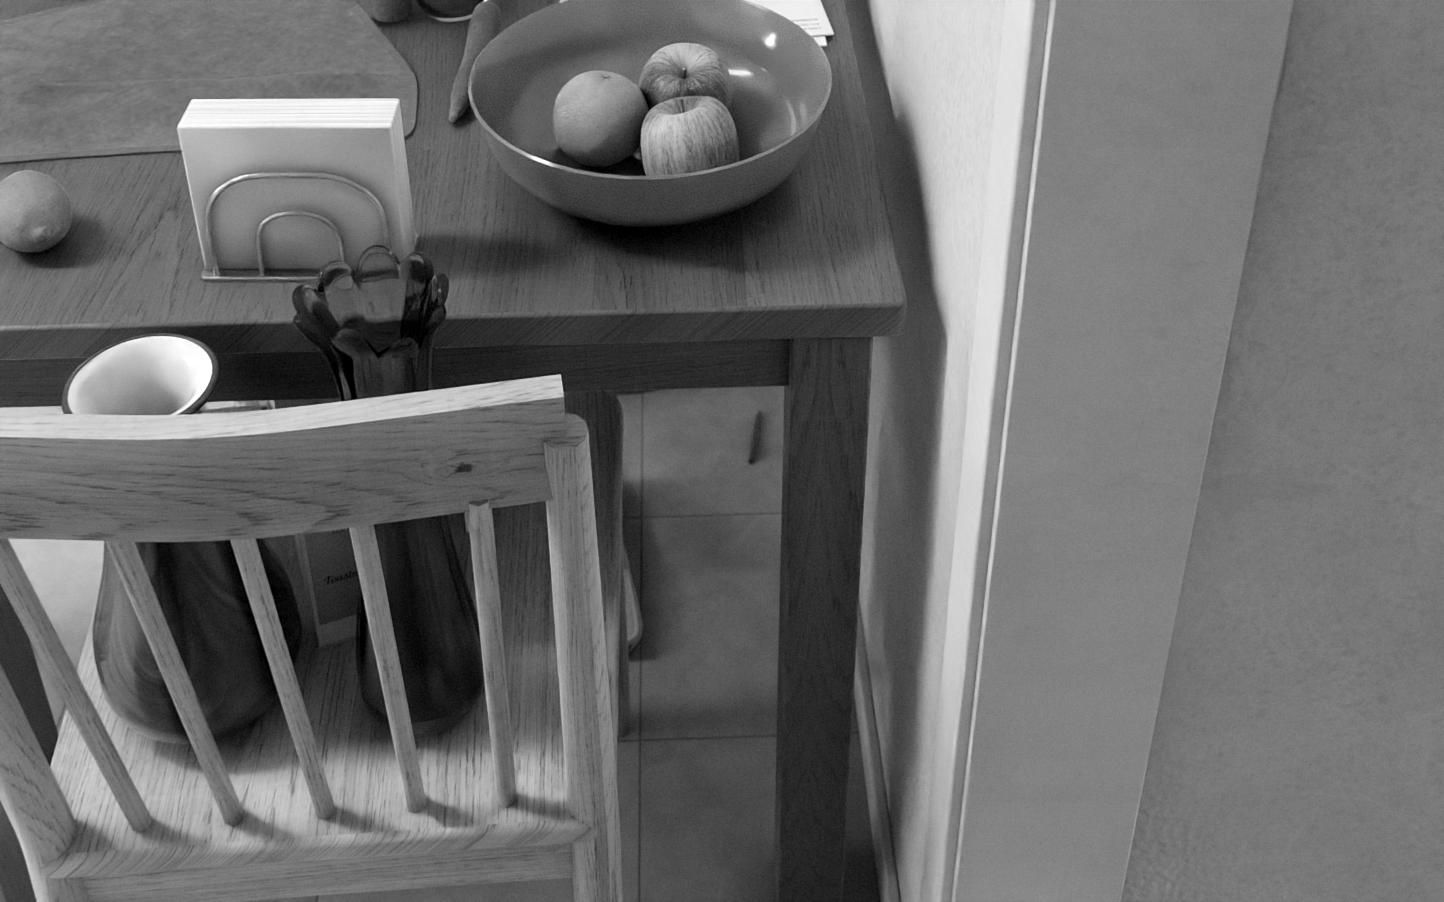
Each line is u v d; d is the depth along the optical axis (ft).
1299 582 3.487
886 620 5.102
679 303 3.795
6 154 4.314
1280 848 3.938
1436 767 3.811
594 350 3.990
